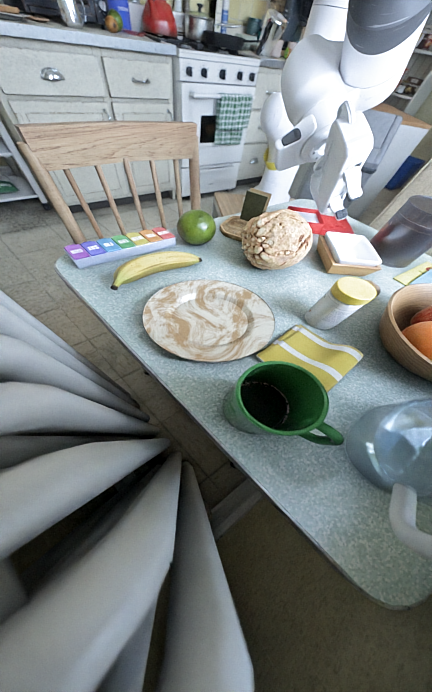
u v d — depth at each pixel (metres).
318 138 0.378
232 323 0.348
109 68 1.148
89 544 0.177
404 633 0.221
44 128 0.409
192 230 0.404
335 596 0.291
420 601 0.200
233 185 2.151
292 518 0.223
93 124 0.446
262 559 0.434
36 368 0.188
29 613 0.081
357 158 0.326
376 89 0.359
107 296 0.354
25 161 1.414
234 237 0.482
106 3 1.130
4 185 1.466
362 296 0.290
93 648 0.076
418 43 2.112
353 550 0.213
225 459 0.877
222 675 0.090
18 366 0.171
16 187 1.510
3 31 0.902
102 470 0.133
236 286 0.380
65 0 0.979
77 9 1.013
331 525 0.222
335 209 0.450
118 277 0.339
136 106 1.326
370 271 0.443
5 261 1.327
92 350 1.070
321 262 0.481
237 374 0.304
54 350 0.275
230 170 1.996
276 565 0.399
